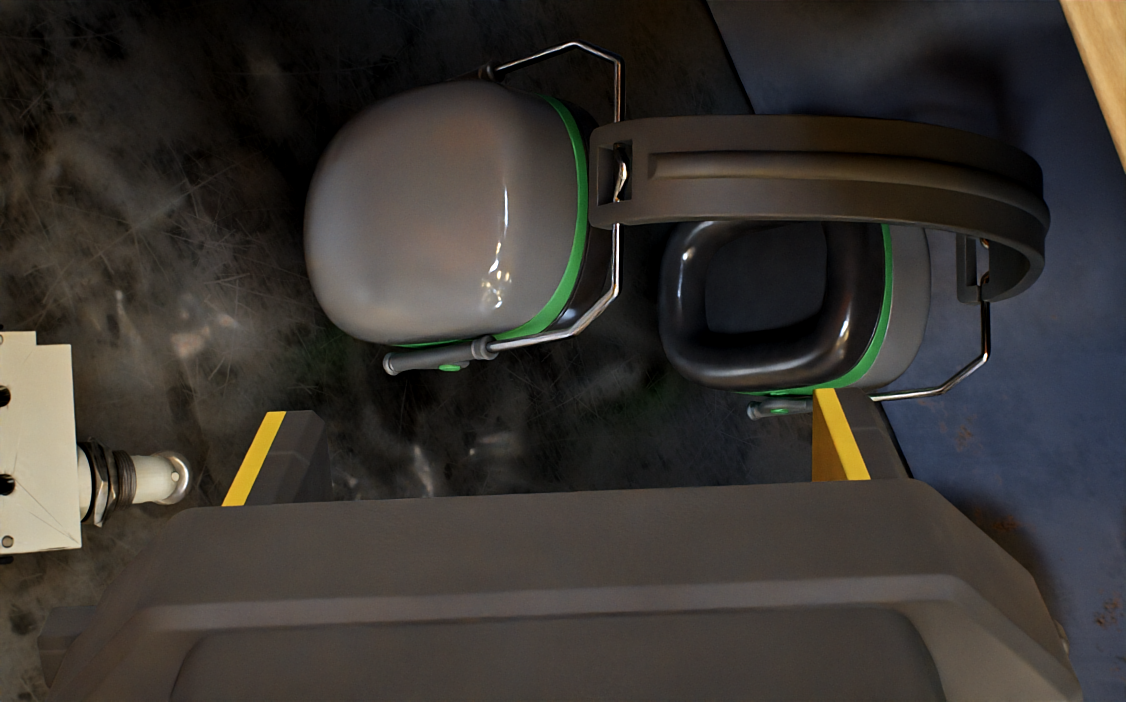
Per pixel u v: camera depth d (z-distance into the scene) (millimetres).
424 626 196
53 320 557
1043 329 732
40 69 563
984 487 795
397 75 654
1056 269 713
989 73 689
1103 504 756
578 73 713
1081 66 661
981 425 779
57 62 567
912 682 183
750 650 189
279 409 607
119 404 569
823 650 188
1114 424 732
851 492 213
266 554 206
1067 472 760
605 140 527
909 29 703
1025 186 543
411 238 552
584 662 188
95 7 578
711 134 514
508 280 545
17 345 523
